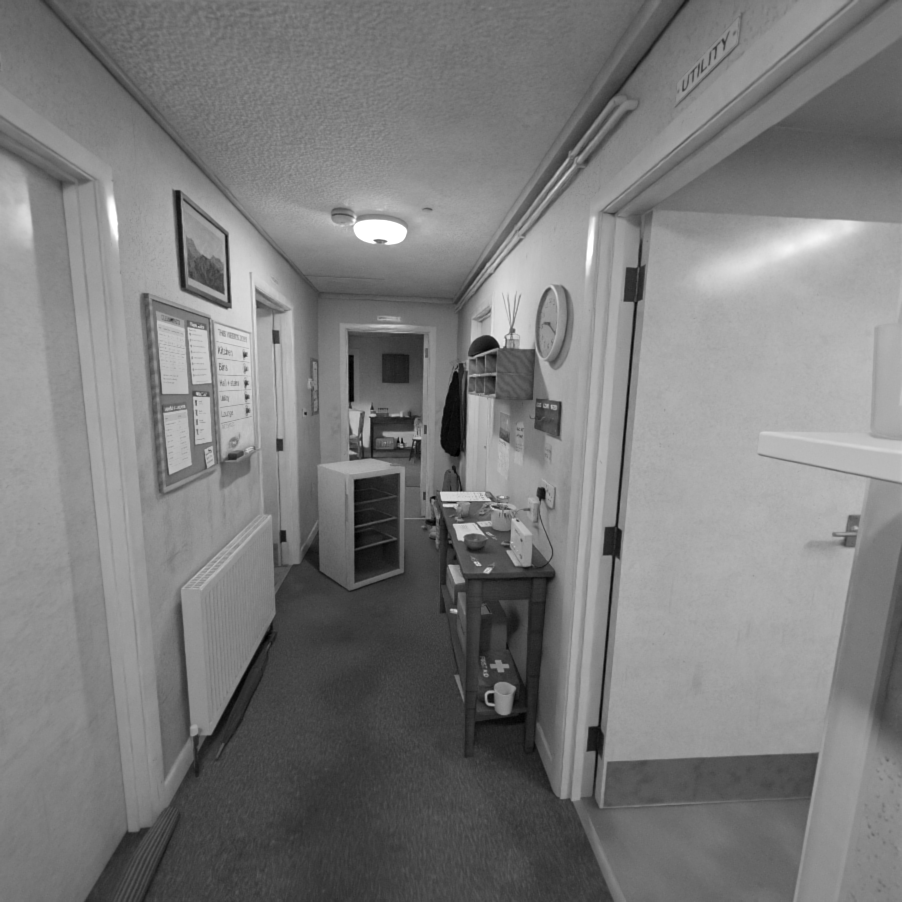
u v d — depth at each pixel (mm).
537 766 1736
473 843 1439
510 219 2144
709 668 1503
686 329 1316
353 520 3060
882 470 295
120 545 1314
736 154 1420
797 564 1465
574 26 1045
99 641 1305
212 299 1866
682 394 1346
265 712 1983
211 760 1728
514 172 1772
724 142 890
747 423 1376
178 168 1608
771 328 1334
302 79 1252
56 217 1131
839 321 1346
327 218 2326
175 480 1578
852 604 567
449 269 3312
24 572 1041
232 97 1340
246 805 1549
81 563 1229
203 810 1528
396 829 1478
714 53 832
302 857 1385
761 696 1536
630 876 1353
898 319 521
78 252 1173
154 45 1137
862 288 1335
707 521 1418
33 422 1064
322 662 2343
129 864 1280
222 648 1793
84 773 1246
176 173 1594
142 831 1452
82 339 1207
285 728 1895
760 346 1340
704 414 1361
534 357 1929
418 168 1758
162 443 1481
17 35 930
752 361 1346
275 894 1284
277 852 1398
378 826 1487
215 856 1382
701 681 1509
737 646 1497
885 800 536
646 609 1451
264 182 1916
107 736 1344
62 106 1055
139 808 1452
